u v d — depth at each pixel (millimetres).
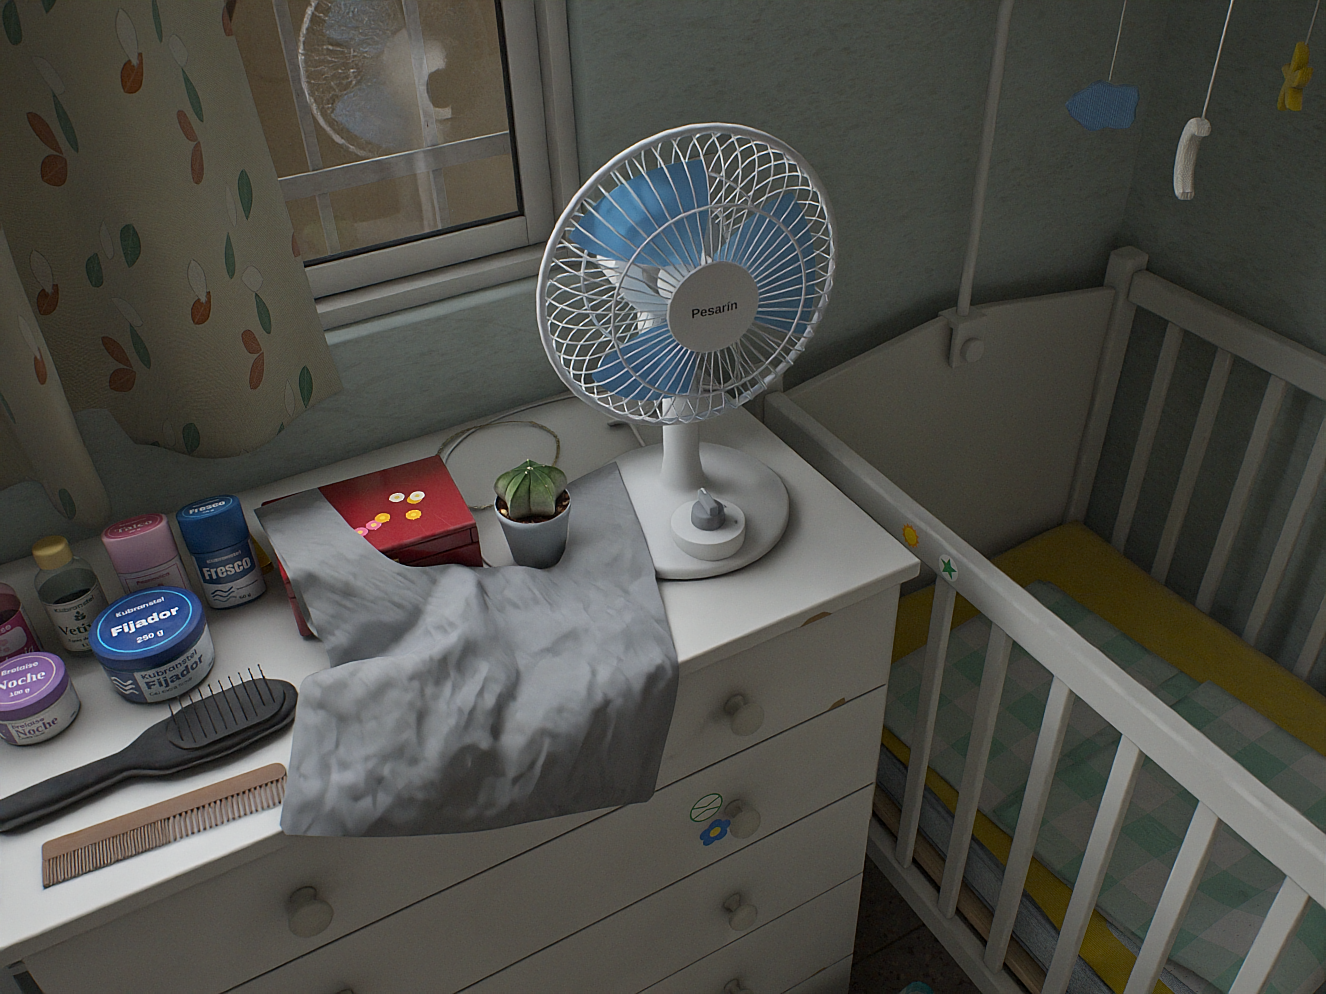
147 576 983
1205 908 1249
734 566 1055
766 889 1270
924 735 1310
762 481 1137
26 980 1403
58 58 853
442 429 1268
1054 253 1642
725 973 1325
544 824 1012
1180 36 1499
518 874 1032
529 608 1007
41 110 897
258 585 1040
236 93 984
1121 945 1248
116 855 825
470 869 994
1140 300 1616
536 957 1115
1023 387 1650
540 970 1131
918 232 1488
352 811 858
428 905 991
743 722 1027
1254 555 1658
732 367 1451
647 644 979
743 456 1178
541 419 1277
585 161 1213
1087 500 1872
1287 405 1532
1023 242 1598
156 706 945
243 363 1056
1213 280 1572
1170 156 1571
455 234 1232
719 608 1021
